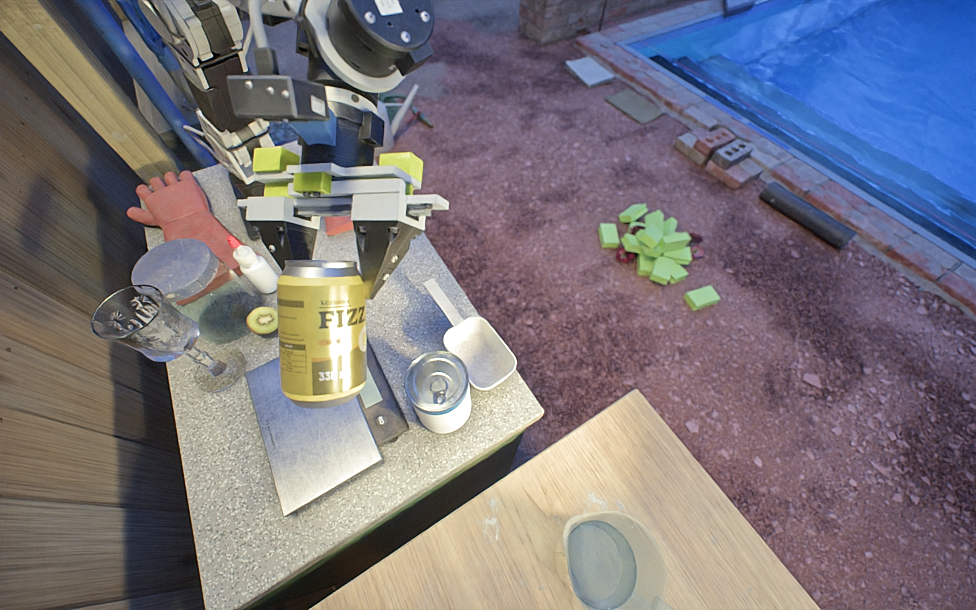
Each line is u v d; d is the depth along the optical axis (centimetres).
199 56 44.3
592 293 171.3
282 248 32.6
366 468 47.6
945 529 123.8
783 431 139.7
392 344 59.2
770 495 128.0
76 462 47.4
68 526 42.6
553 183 210.5
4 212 55.7
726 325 163.6
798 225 197.1
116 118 71.4
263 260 59.9
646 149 229.3
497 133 234.8
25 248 55.5
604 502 49.7
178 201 70.2
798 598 44.7
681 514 49.1
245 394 54.5
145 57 115.6
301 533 45.5
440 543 46.9
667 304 168.8
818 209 190.2
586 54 290.6
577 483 50.9
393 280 65.8
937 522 124.9
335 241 70.4
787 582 45.5
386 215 28.1
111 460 52.4
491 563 45.9
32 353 48.5
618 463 52.3
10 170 60.9
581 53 293.2
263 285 61.5
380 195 28.3
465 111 247.2
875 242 187.5
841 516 125.1
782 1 355.1
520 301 168.3
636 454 53.0
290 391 28.8
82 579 41.6
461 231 190.2
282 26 306.4
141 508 53.8
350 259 68.1
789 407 144.7
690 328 162.5
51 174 69.5
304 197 31.6
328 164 28.6
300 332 28.0
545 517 48.6
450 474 50.8
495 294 170.2
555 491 50.3
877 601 113.2
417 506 56.2
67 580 40.1
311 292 27.7
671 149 229.8
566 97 258.6
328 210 31.9
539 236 189.3
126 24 127.1
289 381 28.8
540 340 158.0
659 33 302.2
